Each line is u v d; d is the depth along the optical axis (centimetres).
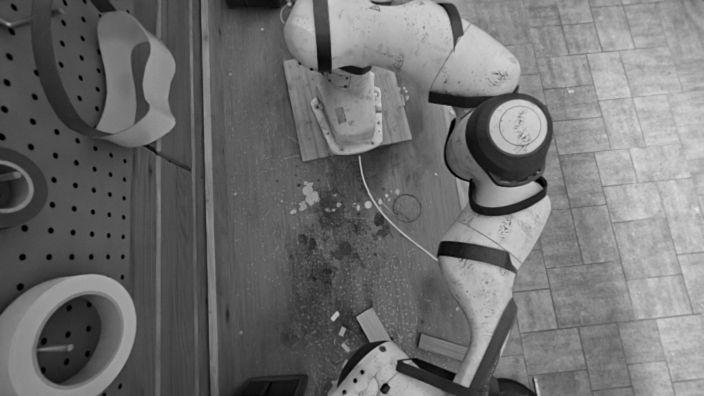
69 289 28.2
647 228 169.4
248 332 74.9
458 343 74.5
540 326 160.5
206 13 79.7
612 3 193.5
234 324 75.2
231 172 81.7
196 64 75.0
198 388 60.8
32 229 28.9
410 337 74.7
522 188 43.4
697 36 189.6
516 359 157.8
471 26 45.3
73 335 32.1
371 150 82.8
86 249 34.8
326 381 73.0
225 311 71.9
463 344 74.4
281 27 89.2
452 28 44.3
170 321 53.6
